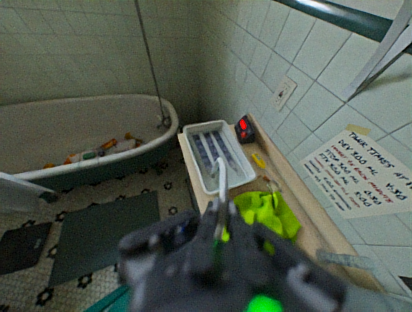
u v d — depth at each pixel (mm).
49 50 880
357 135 324
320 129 399
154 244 79
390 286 331
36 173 735
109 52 988
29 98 1051
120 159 861
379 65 266
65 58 936
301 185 487
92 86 1127
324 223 437
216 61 927
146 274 61
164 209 1241
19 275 907
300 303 56
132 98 1211
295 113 463
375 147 300
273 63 500
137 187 1325
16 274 908
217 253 77
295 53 417
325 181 419
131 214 1180
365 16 272
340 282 67
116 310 731
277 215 467
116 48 983
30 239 997
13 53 840
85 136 1339
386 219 310
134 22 906
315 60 371
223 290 58
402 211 284
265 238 98
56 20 793
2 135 1024
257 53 562
